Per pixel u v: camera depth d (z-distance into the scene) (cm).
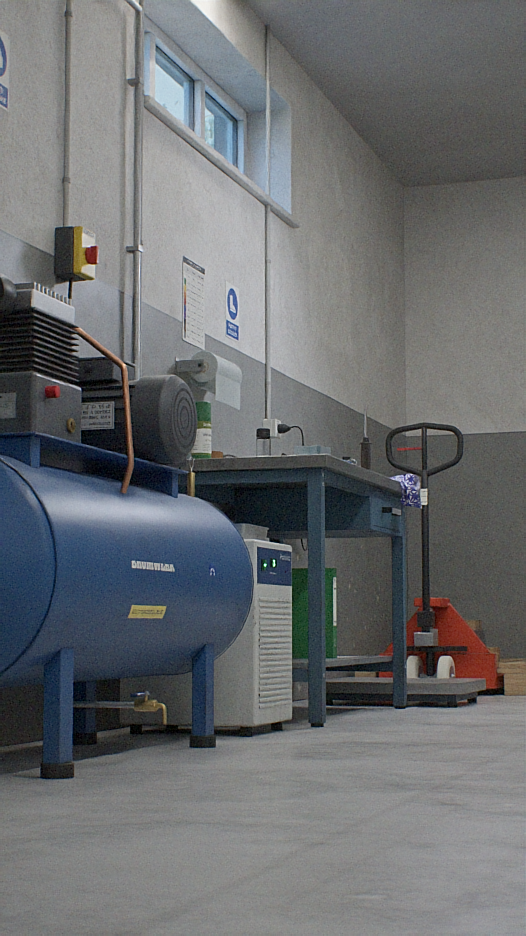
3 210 404.7
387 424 800.9
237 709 428.8
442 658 673.3
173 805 264.7
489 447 826.3
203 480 489.8
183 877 188.6
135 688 439.3
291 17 616.4
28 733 408.3
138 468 382.2
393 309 822.3
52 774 310.5
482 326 833.9
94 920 161.0
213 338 554.4
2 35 406.9
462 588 823.6
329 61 664.4
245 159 657.1
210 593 380.5
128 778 312.0
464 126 750.9
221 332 562.7
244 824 239.1
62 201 438.9
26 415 327.5
